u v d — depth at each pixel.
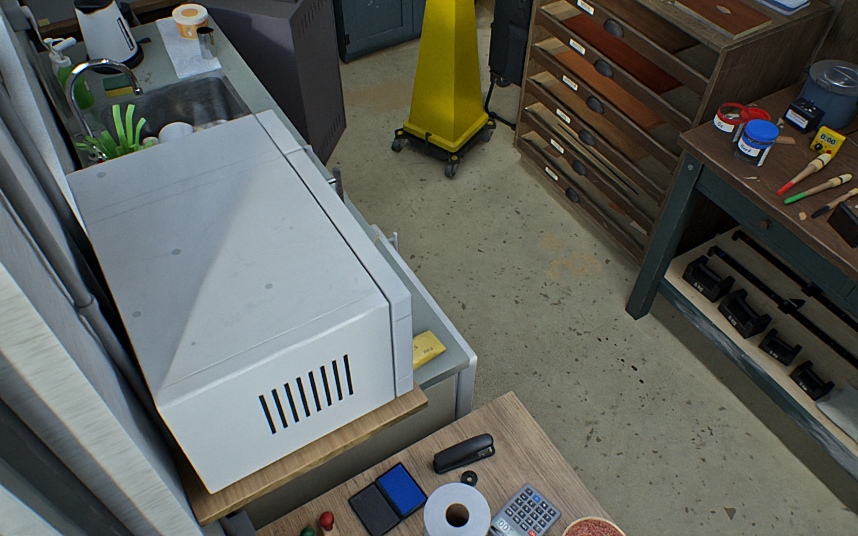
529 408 2.496
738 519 2.245
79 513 0.687
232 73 2.286
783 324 2.451
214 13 2.670
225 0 2.675
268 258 0.878
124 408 0.748
